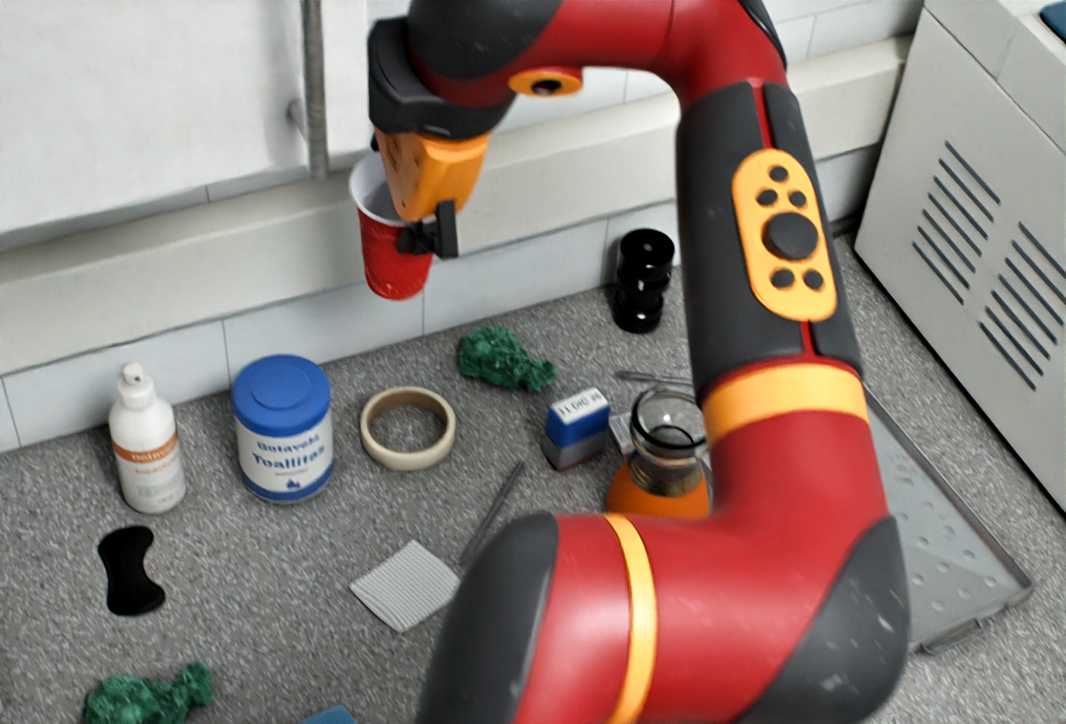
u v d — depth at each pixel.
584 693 0.748
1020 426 1.572
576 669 0.746
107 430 1.554
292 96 0.948
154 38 0.881
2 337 1.367
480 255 1.611
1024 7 1.426
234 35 0.901
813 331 0.873
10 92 0.867
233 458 1.541
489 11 0.942
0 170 0.900
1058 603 1.494
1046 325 1.493
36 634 1.401
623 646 0.752
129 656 1.393
